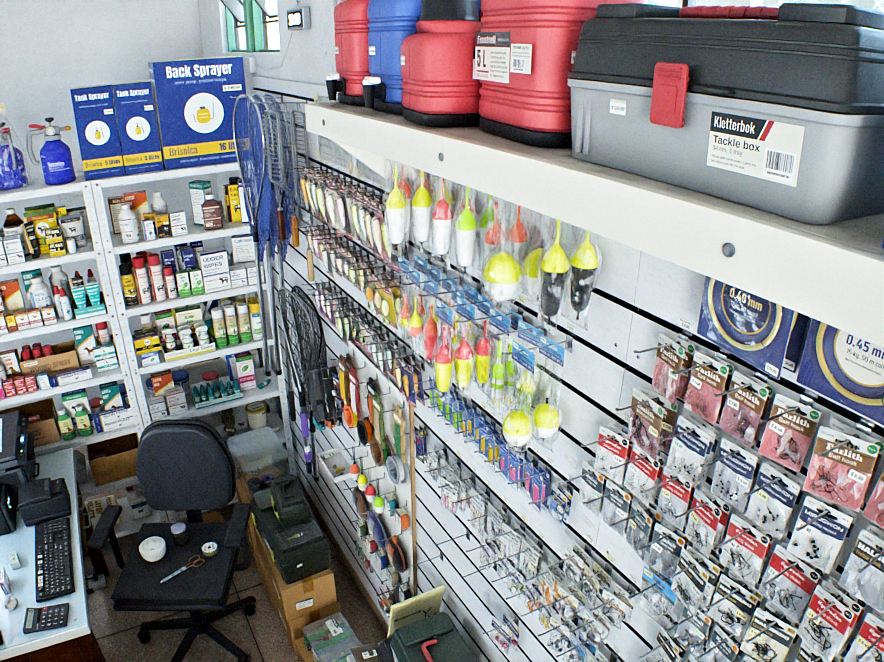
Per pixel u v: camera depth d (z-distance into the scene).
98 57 3.554
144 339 2.920
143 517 3.302
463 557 1.866
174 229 2.815
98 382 2.862
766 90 0.487
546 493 1.375
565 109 0.770
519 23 0.771
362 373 2.250
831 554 0.763
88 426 2.935
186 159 2.727
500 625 1.742
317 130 1.335
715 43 0.524
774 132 0.490
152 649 2.702
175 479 2.673
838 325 0.445
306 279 2.685
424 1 0.947
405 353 1.861
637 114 0.622
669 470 1.011
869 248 0.429
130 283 2.804
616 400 1.129
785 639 0.842
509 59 0.805
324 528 3.456
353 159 1.963
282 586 2.592
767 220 0.496
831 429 0.722
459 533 1.854
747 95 0.501
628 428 1.069
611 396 1.139
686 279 0.933
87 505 3.241
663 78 0.565
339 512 3.047
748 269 0.506
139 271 2.806
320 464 3.167
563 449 1.305
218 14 3.277
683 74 0.544
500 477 1.565
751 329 0.802
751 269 0.504
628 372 1.087
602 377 1.151
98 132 2.509
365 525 2.603
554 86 0.754
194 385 3.411
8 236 2.496
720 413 0.913
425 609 2.028
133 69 3.682
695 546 1.002
